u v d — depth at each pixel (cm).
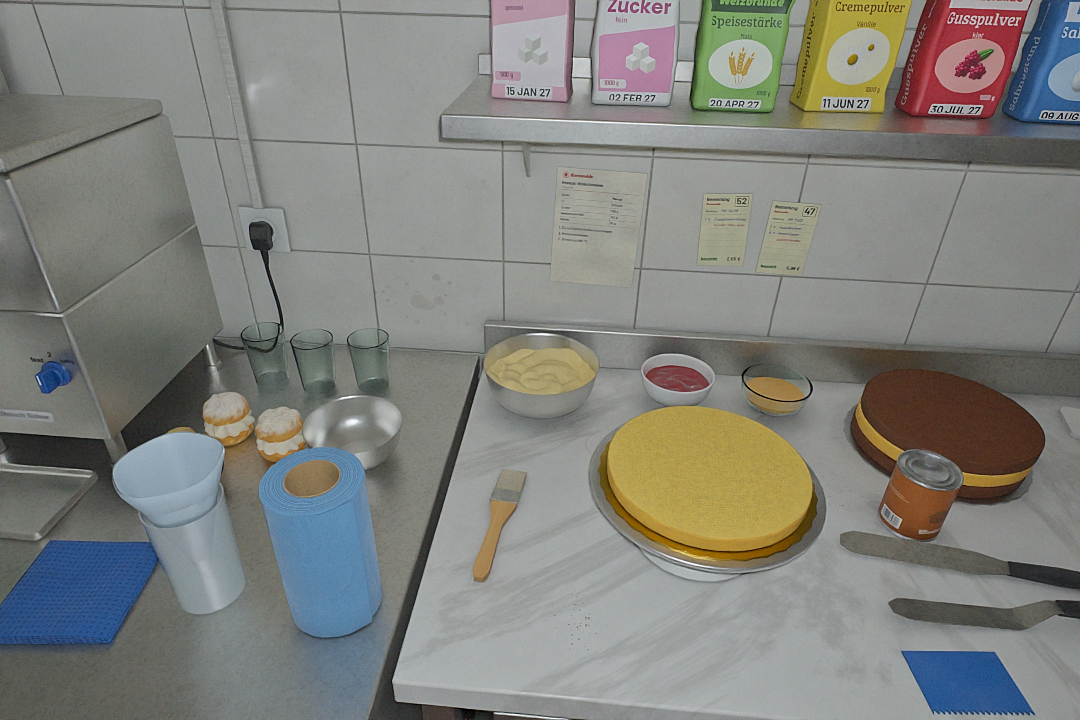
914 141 77.8
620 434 92.3
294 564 72.4
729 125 78.8
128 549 88.3
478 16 102.4
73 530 92.3
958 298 119.3
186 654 76.7
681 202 114.6
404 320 131.5
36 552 88.9
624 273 122.2
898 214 112.4
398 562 88.6
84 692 72.6
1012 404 110.2
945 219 112.2
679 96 93.0
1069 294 117.1
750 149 79.8
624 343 127.1
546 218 118.1
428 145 113.2
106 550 88.1
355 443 108.7
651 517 79.3
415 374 127.0
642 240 118.7
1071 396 124.9
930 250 115.2
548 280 124.3
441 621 81.1
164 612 81.4
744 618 82.3
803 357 125.3
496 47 85.7
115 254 95.5
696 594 85.2
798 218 114.1
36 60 111.4
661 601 84.2
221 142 116.0
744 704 72.9
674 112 84.1
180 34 107.3
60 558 86.5
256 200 119.5
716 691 74.2
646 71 84.2
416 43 105.0
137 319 101.1
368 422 110.7
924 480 90.0
